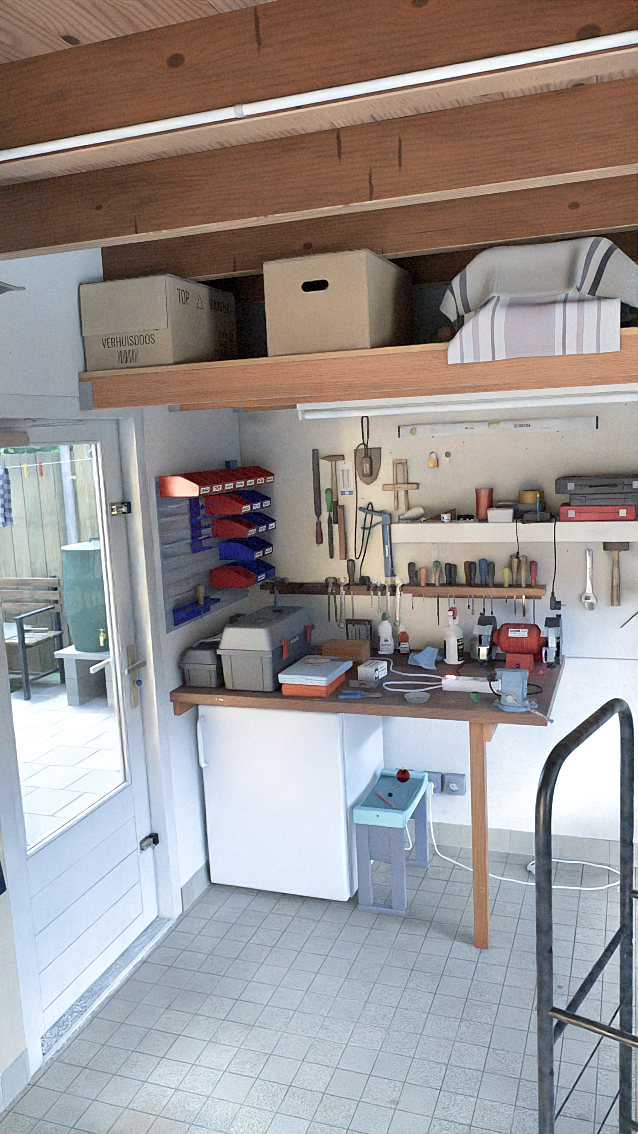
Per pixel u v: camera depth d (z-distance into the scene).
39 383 2.607
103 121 1.520
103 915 3.063
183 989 2.974
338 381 2.502
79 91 1.526
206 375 2.636
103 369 2.786
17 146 1.584
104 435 3.048
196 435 3.542
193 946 3.221
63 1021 2.822
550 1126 1.613
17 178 2.240
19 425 2.628
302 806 3.406
